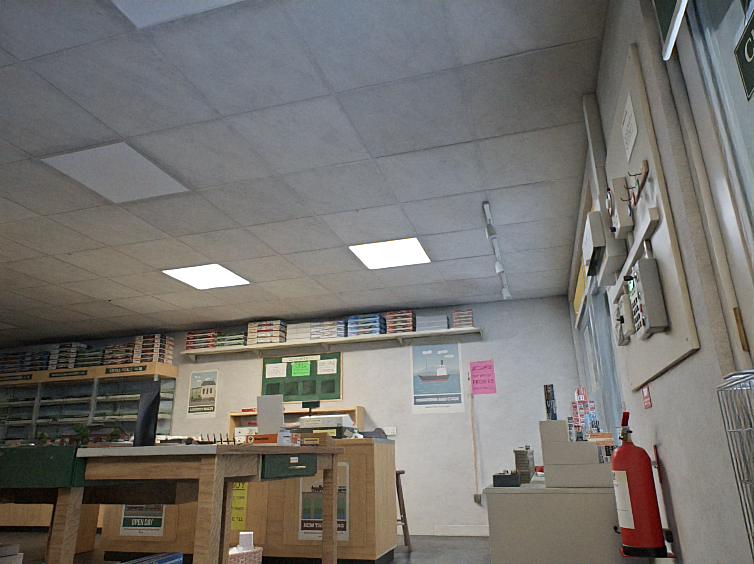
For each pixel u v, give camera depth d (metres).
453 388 5.789
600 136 2.434
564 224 3.971
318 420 4.355
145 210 3.605
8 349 7.789
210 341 6.487
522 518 2.633
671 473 1.826
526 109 2.629
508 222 3.917
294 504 3.998
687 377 1.502
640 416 2.281
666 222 1.476
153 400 1.979
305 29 2.108
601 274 2.311
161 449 1.840
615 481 2.021
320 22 2.075
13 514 6.408
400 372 6.012
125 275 4.854
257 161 3.039
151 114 2.605
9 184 3.231
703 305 1.296
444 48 2.222
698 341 1.364
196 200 3.482
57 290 5.246
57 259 4.437
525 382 5.597
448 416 5.716
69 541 1.926
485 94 2.513
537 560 2.561
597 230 2.135
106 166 3.057
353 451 4.000
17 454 2.007
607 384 3.926
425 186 3.364
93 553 4.768
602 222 2.130
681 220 1.397
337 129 2.757
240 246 4.254
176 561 2.718
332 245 4.274
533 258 4.653
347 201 3.540
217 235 4.035
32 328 6.709
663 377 1.788
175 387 6.764
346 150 2.948
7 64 2.260
